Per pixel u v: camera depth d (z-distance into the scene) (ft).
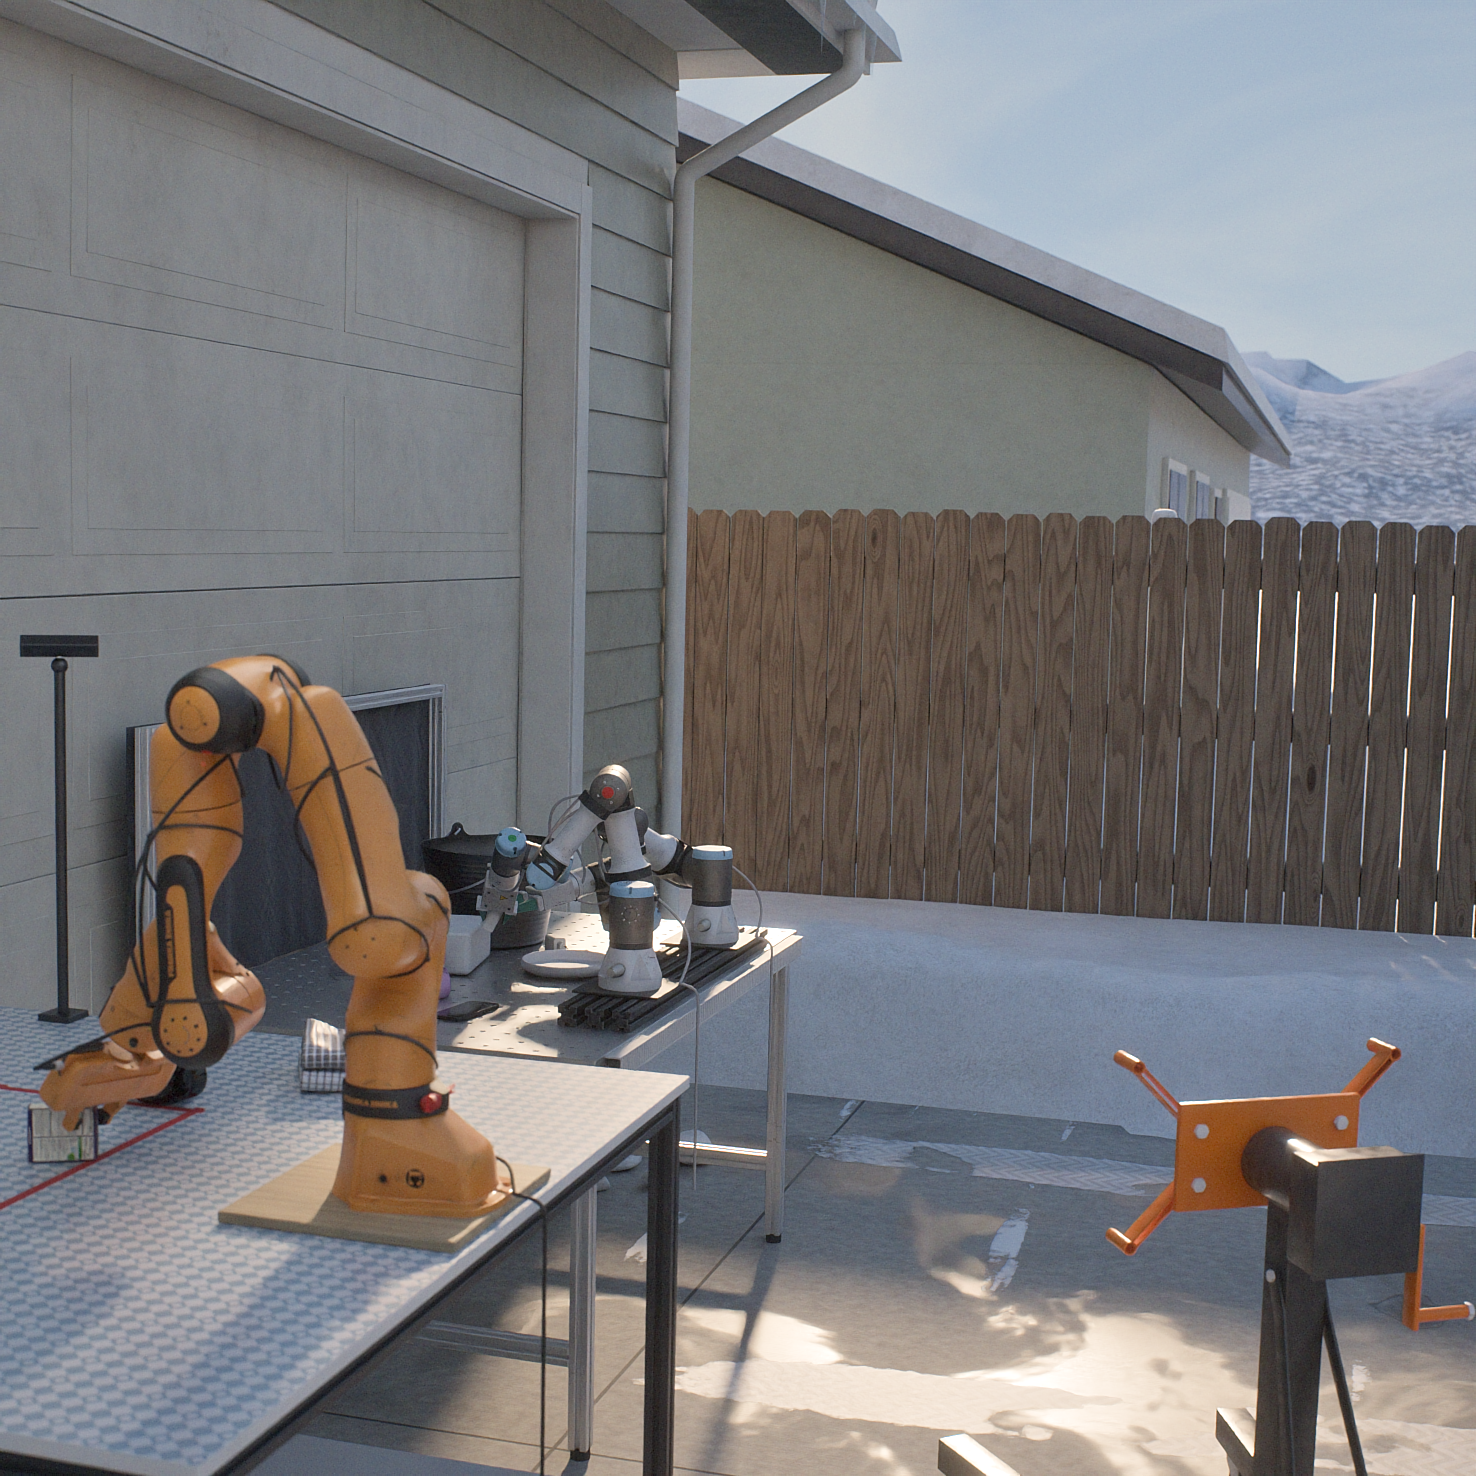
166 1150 9.091
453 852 15.534
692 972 14.449
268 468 15.299
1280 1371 9.997
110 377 13.309
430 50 16.369
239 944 14.786
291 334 15.561
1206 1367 14.505
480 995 14.181
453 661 18.645
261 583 15.306
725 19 20.711
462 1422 13.348
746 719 29.337
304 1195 8.385
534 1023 13.419
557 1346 12.799
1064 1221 17.591
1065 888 28.272
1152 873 27.923
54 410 12.761
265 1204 8.260
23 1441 6.207
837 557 28.754
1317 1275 9.499
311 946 16.318
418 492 17.771
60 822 11.289
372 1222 8.083
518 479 19.914
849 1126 20.298
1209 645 27.452
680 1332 14.960
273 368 15.331
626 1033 13.212
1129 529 27.622
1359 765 27.057
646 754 22.409
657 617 22.468
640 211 21.300
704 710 29.483
